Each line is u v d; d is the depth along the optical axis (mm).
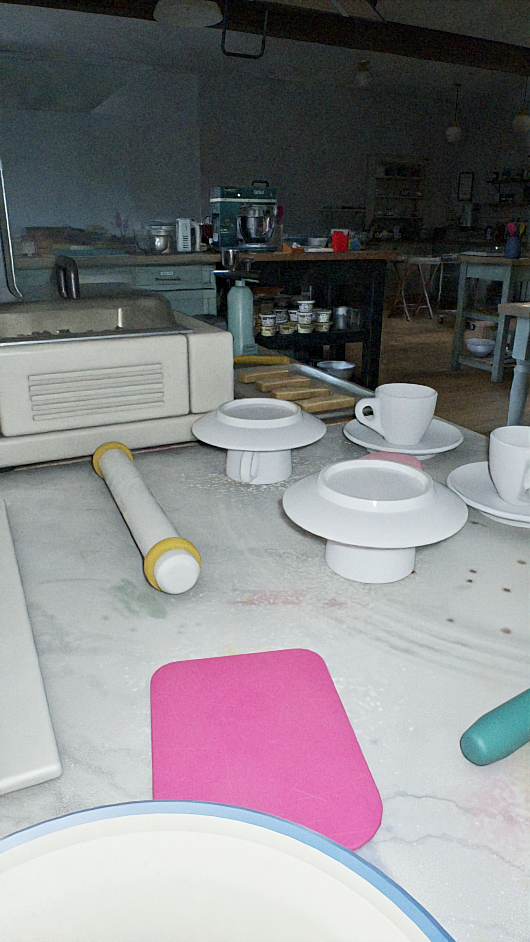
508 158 8957
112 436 596
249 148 8496
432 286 9906
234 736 279
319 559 433
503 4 5328
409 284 9788
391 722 291
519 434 519
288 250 3716
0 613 356
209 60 7398
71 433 579
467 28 6028
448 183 10027
